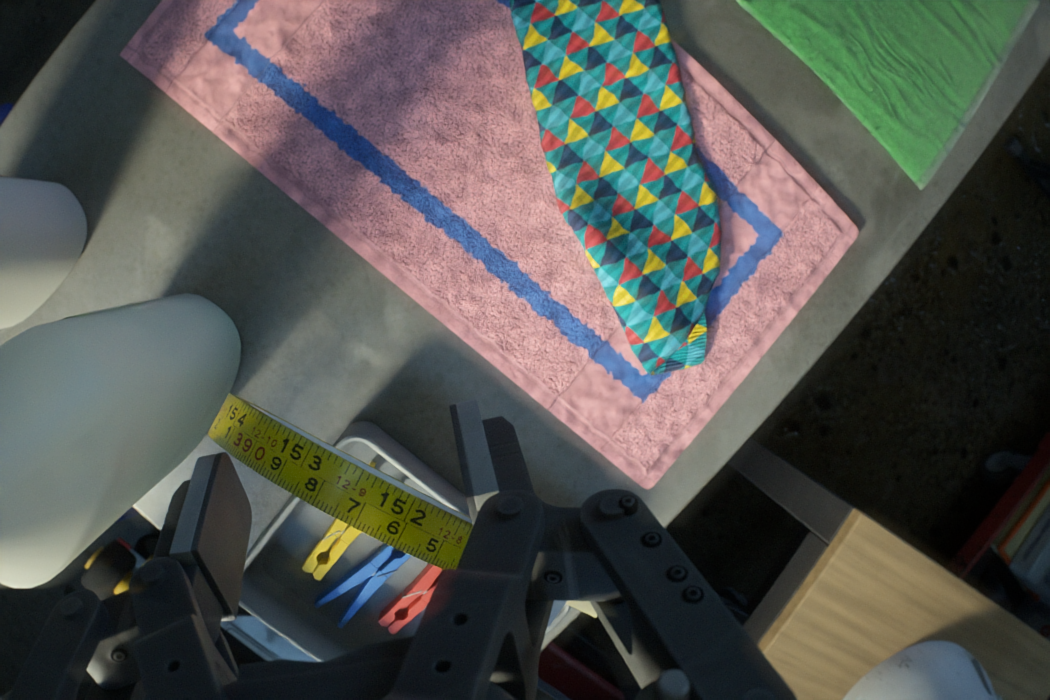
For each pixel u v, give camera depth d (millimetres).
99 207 334
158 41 318
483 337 365
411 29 333
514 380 370
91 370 203
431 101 341
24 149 322
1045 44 375
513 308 364
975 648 607
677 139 352
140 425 227
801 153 371
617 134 349
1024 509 1205
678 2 349
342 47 331
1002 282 1325
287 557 374
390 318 363
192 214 341
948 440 1371
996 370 1358
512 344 367
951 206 1282
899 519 1389
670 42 345
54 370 195
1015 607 1278
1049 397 1391
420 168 346
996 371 1359
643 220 354
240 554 157
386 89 338
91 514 209
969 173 1275
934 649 580
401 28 333
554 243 360
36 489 180
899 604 581
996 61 367
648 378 378
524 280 362
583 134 347
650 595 109
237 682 104
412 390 370
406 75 337
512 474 148
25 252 276
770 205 369
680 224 356
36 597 1213
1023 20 364
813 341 390
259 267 350
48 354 196
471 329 363
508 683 120
